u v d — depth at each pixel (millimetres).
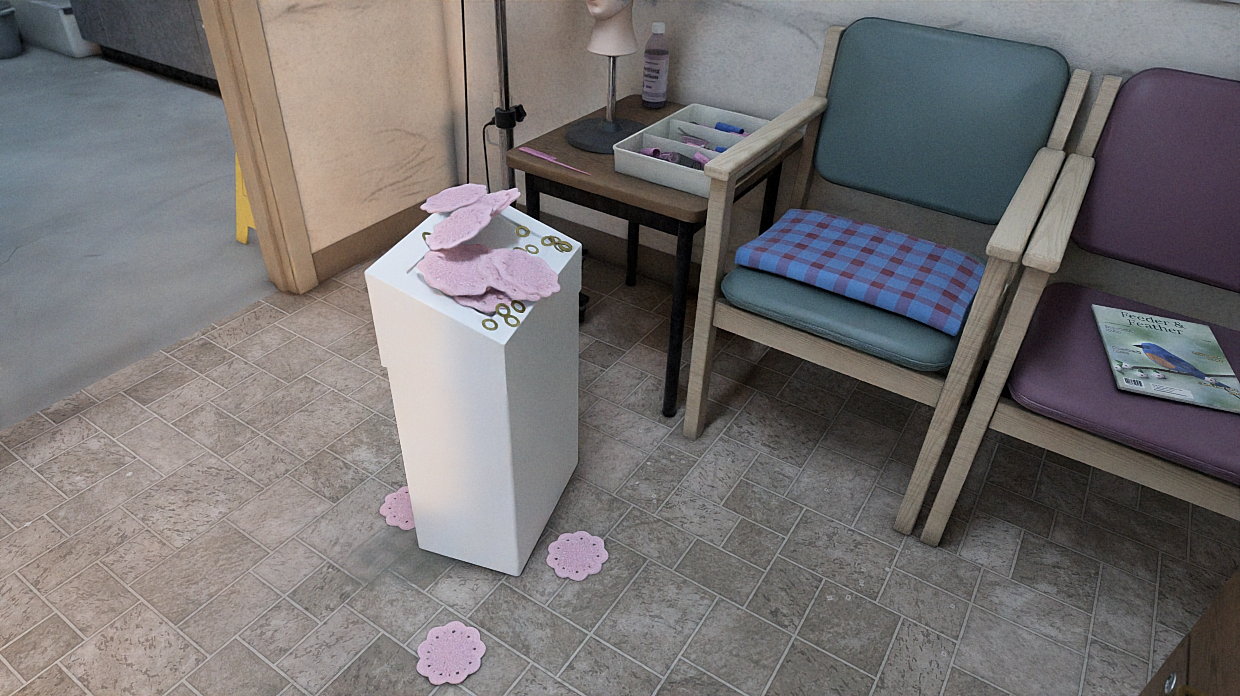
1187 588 1491
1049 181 1397
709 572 1487
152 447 1706
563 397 1498
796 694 1288
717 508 1623
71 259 2358
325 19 2009
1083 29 1487
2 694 1229
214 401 1841
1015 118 1535
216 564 1457
